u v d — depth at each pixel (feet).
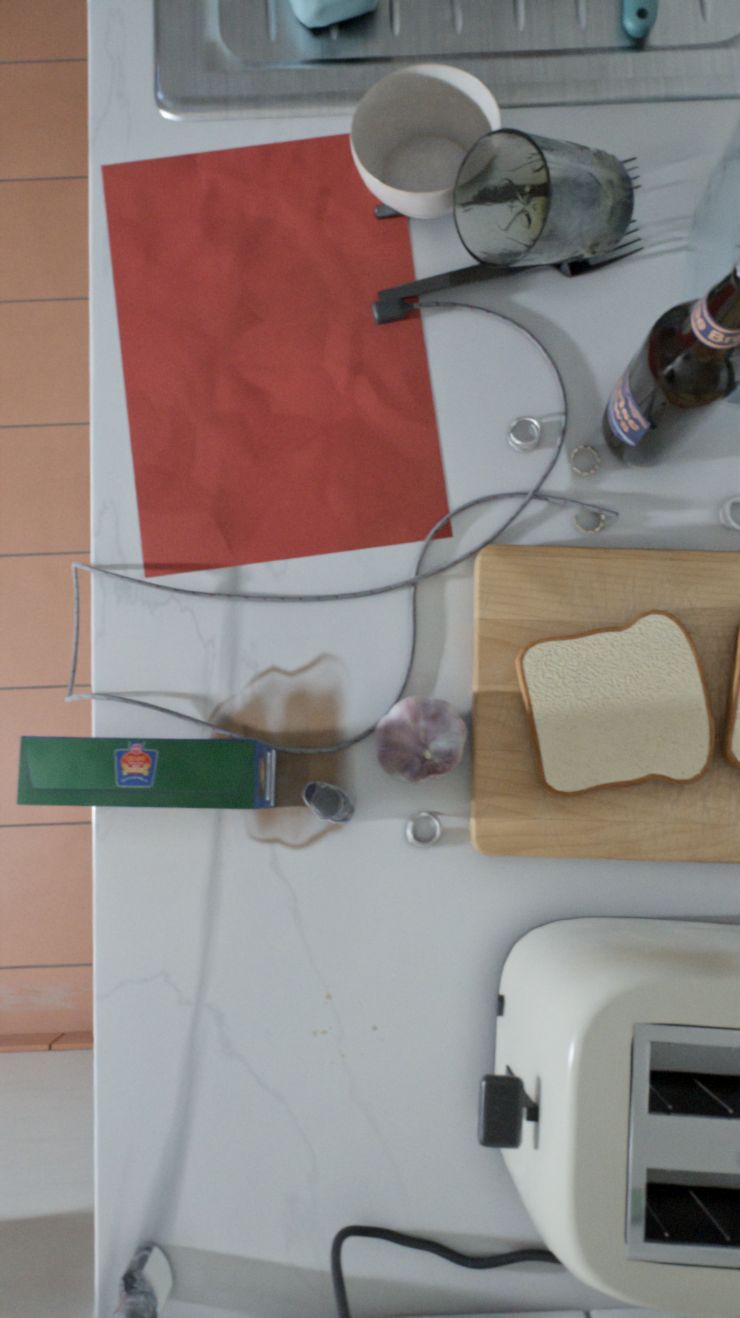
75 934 5.279
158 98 2.597
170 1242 2.276
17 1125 3.792
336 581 2.453
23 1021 5.228
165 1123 2.307
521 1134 1.790
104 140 2.596
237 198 2.573
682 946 1.906
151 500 2.480
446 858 2.372
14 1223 2.887
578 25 2.637
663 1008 1.723
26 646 5.462
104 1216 2.284
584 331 2.524
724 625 2.366
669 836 2.309
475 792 2.326
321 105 2.588
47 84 5.854
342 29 2.641
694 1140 1.695
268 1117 2.306
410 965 2.344
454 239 2.556
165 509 2.477
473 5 2.646
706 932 2.111
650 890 2.359
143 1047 2.327
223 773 1.974
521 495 2.463
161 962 2.349
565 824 2.314
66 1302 2.411
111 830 2.386
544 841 2.310
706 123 2.587
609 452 2.486
